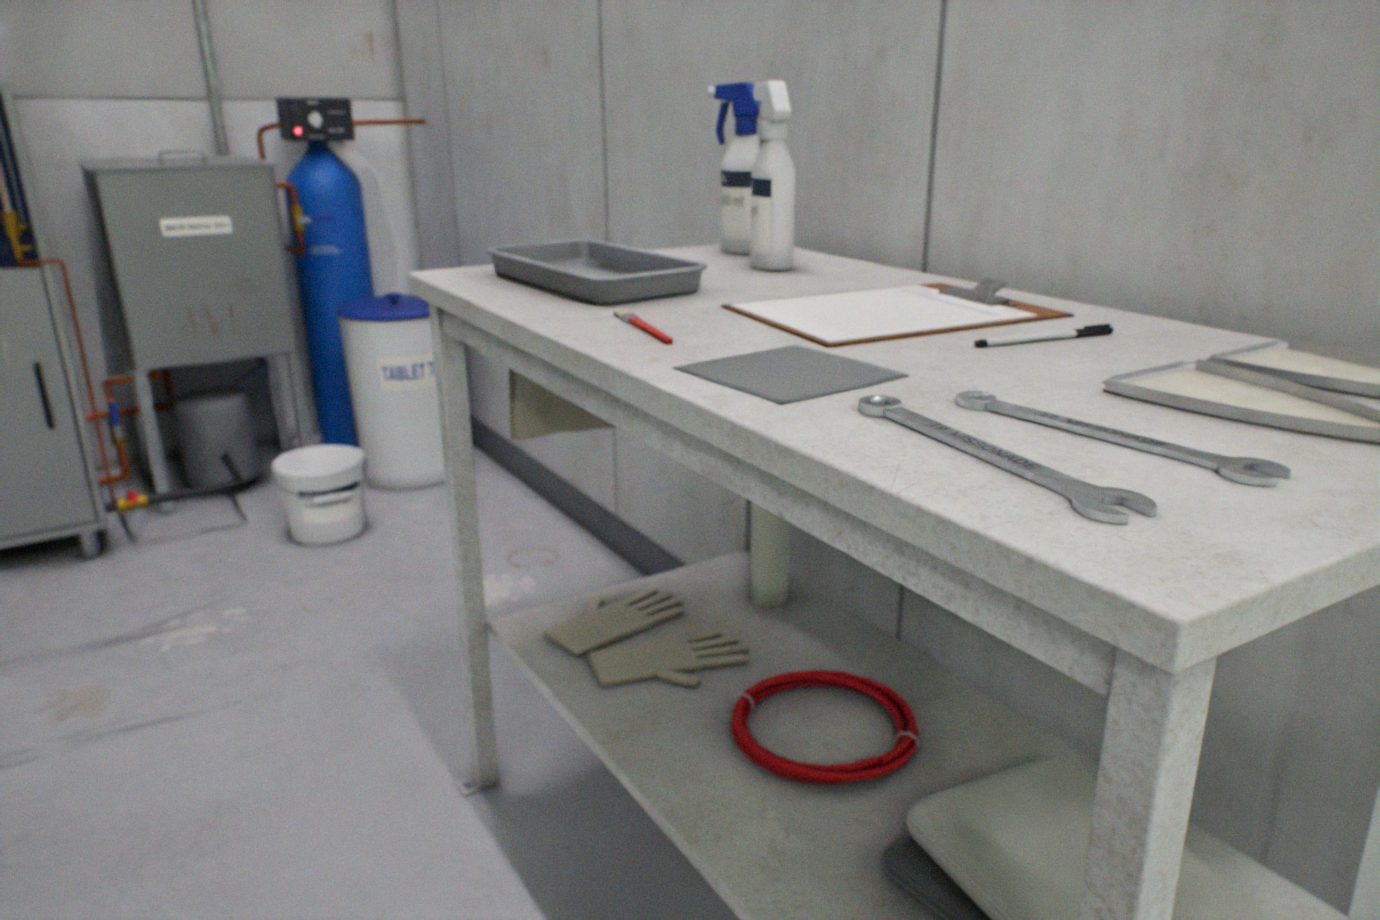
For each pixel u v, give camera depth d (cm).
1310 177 102.8
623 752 130.5
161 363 272.4
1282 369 87.6
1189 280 115.3
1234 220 109.9
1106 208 122.5
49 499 246.2
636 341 104.4
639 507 242.8
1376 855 113.2
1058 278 130.0
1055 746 131.5
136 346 268.2
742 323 112.2
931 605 161.4
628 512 248.4
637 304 122.5
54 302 235.7
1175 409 81.1
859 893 107.7
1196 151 112.0
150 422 275.5
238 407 292.0
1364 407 77.8
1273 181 105.8
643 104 207.9
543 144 251.3
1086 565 54.7
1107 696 57.1
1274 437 74.5
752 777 125.7
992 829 104.3
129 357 268.9
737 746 130.7
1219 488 65.1
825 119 161.9
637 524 245.4
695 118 192.9
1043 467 67.1
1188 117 112.1
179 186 263.2
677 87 196.2
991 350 99.8
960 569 65.0
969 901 101.9
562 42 233.0
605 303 121.8
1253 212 108.1
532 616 164.4
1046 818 105.9
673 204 205.1
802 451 72.5
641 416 98.3
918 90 144.3
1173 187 114.9
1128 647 51.8
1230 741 121.6
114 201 256.9
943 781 124.9
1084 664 58.0
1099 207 123.2
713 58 184.5
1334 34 98.9
